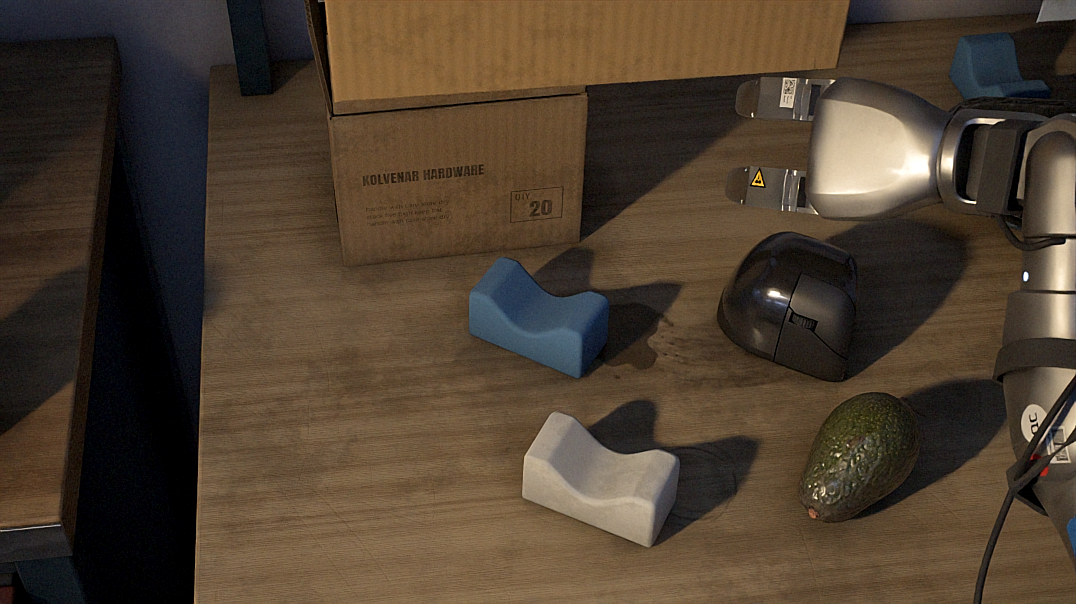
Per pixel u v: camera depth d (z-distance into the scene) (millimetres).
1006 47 1318
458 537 968
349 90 795
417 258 1160
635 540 962
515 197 1131
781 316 1059
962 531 982
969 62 1314
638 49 804
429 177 1100
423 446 1024
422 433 1033
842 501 955
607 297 1136
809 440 1036
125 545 1327
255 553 955
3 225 1121
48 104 1232
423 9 765
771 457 1024
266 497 989
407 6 762
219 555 954
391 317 1115
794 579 951
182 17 1311
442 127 1068
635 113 1308
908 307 1136
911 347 1105
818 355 1060
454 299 1131
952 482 1012
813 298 1048
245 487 994
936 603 940
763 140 1284
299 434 1029
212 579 940
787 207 885
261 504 984
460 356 1087
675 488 974
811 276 1052
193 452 1674
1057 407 716
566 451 966
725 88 1338
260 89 1308
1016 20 1431
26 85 1251
